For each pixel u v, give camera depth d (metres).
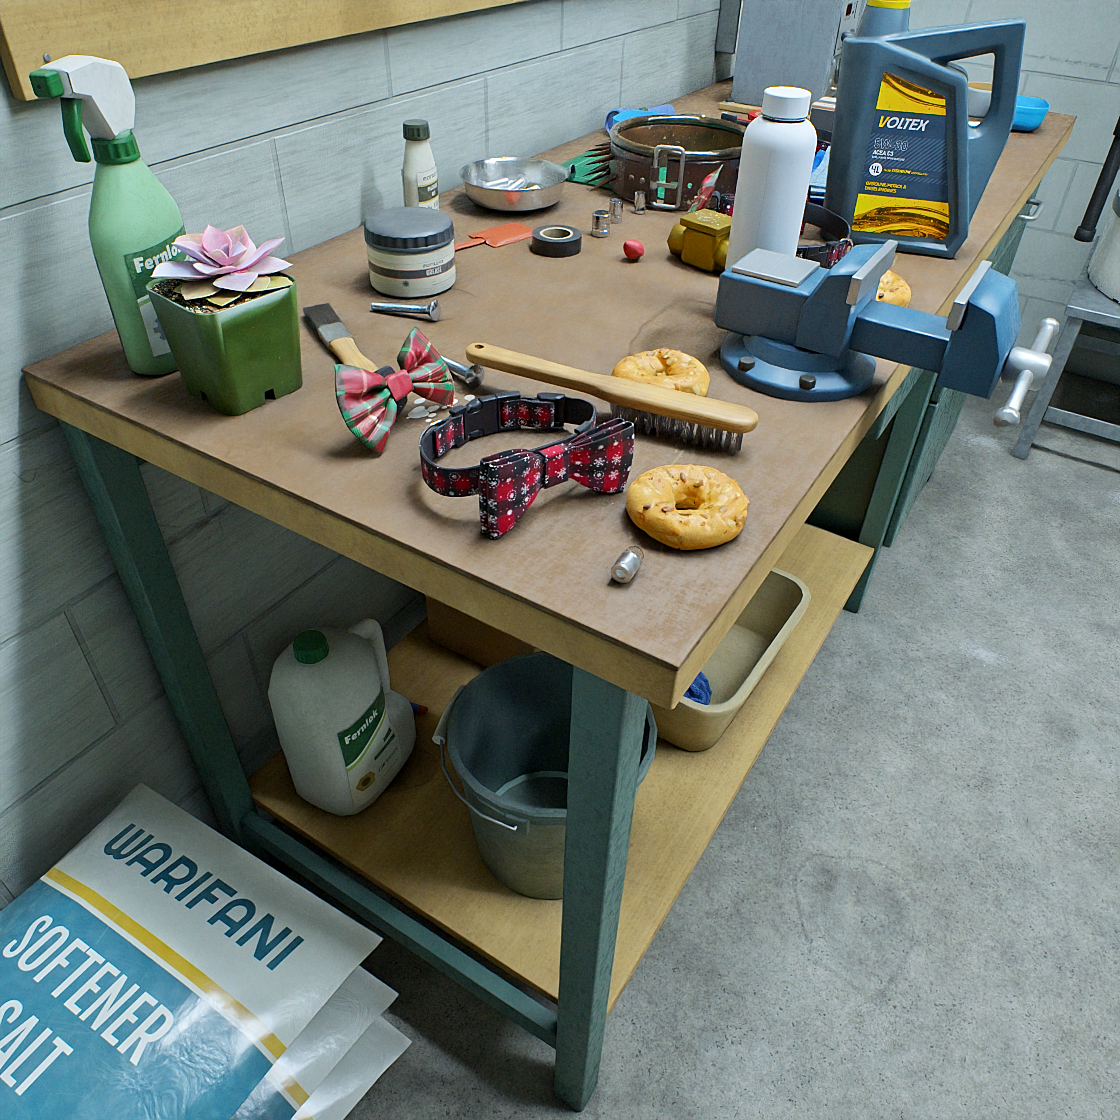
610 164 1.250
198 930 0.923
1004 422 0.671
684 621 0.573
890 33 0.973
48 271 0.814
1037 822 1.480
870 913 1.349
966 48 0.958
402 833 1.239
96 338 0.872
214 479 0.731
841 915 1.346
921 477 1.825
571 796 0.709
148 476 0.996
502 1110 1.129
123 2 0.762
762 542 0.639
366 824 1.249
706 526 0.617
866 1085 1.159
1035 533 2.107
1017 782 1.543
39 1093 0.782
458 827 1.248
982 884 1.389
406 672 1.476
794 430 0.761
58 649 0.975
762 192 0.839
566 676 1.204
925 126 1.009
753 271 0.799
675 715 1.305
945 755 1.587
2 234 0.767
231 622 1.199
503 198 1.141
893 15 0.964
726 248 1.005
